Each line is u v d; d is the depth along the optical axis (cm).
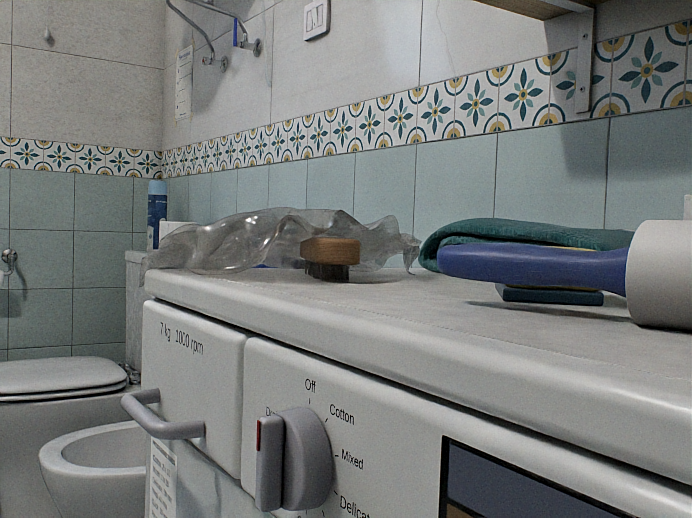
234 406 42.0
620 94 85.1
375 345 29.4
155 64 242.3
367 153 133.2
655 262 29.7
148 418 46.7
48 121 224.1
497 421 24.2
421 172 118.9
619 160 85.4
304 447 31.4
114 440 157.2
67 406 177.3
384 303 37.8
